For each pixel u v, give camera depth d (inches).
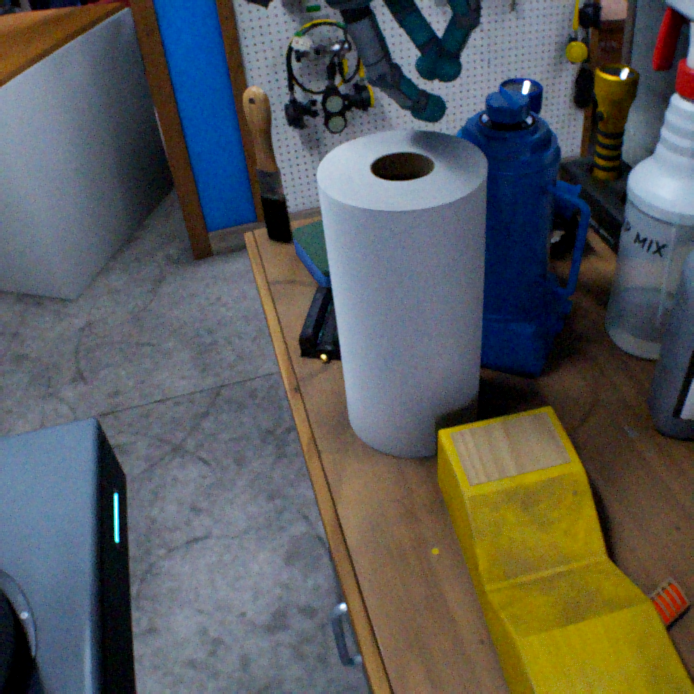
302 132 88.33
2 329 88.34
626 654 14.06
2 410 76.67
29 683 14.56
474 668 16.64
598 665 13.98
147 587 58.17
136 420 73.56
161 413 74.01
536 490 17.85
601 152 29.80
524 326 23.61
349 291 18.52
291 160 90.46
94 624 15.74
